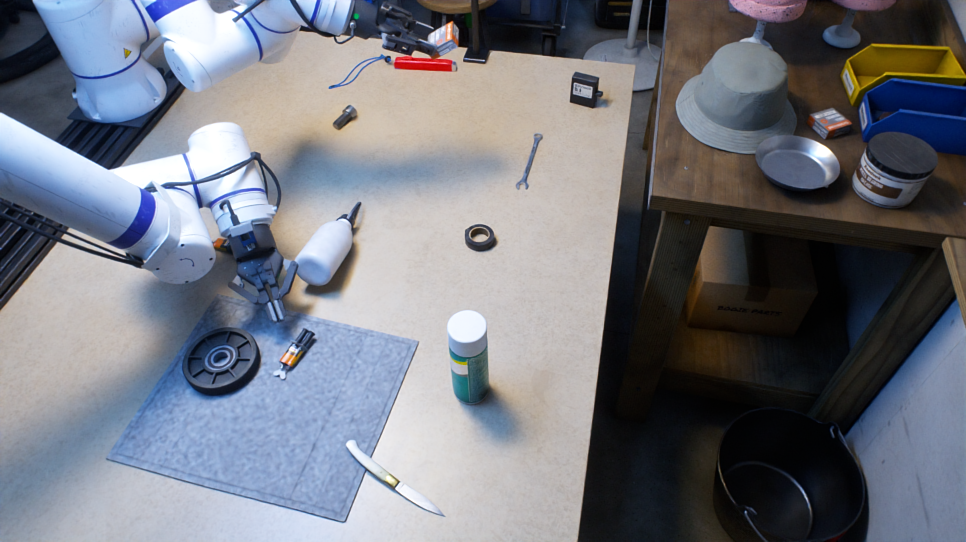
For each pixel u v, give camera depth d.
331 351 1.235
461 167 1.557
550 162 1.563
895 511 1.467
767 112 1.322
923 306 1.383
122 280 1.359
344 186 1.524
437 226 1.438
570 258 1.373
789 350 1.828
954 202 1.251
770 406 1.827
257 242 1.210
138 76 1.600
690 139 1.382
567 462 1.093
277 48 1.300
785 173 1.295
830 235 1.348
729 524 1.695
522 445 1.114
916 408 1.446
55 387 1.202
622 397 1.882
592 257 1.374
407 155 1.588
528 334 1.255
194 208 1.146
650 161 2.331
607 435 1.938
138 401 1.181
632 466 1.877
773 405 1.821
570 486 1.068
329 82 1.784
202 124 1.679
